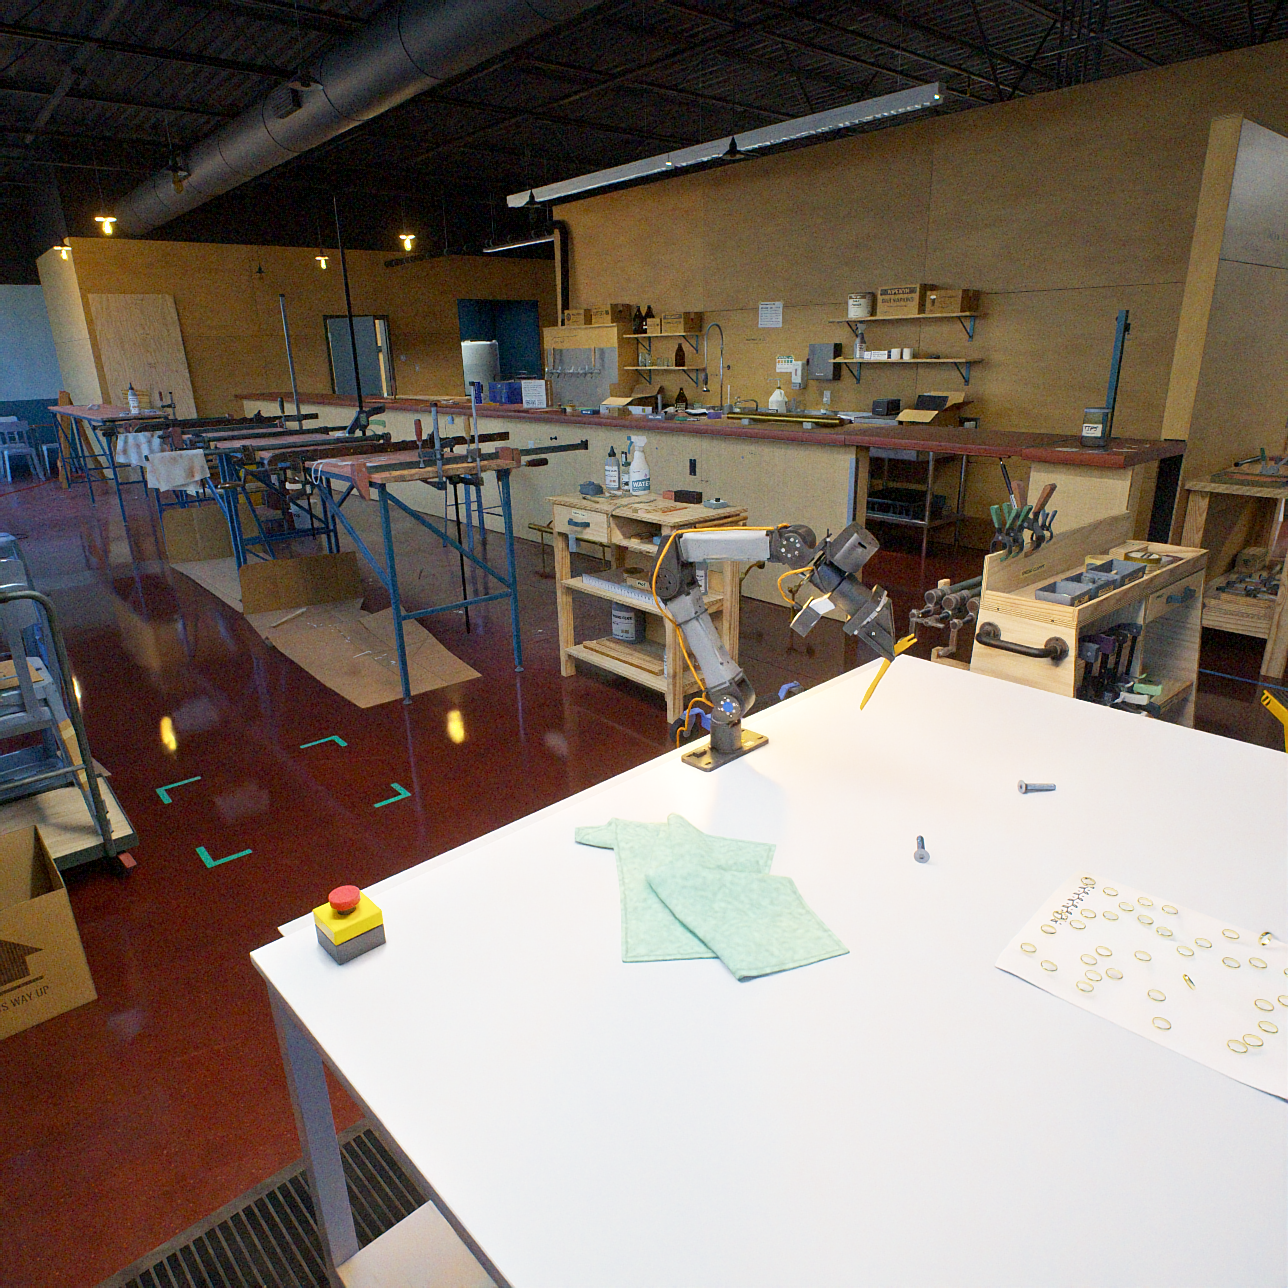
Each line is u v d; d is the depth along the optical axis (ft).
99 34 19.078
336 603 18.792
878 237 22.444
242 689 14.095
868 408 23.875
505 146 37.868
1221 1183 2.639
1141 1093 2.970
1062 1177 2.678
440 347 47.221
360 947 3.750
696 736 11.726
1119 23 24.559
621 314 29.936
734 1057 3.176
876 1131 2.858
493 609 18.149
